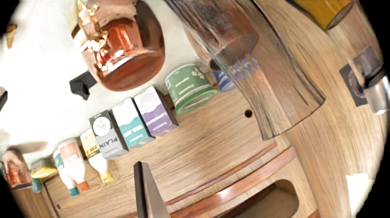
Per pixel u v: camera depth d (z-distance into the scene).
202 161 0.494
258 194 0.824
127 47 0.137
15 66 0.143
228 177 0.471
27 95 0.201
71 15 0.111
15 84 0.163
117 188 0.507
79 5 0.126
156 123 0.413
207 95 0.426
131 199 0.496
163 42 0.166
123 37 0.135
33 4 0.102
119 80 0.161
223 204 0.455
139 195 0.067
